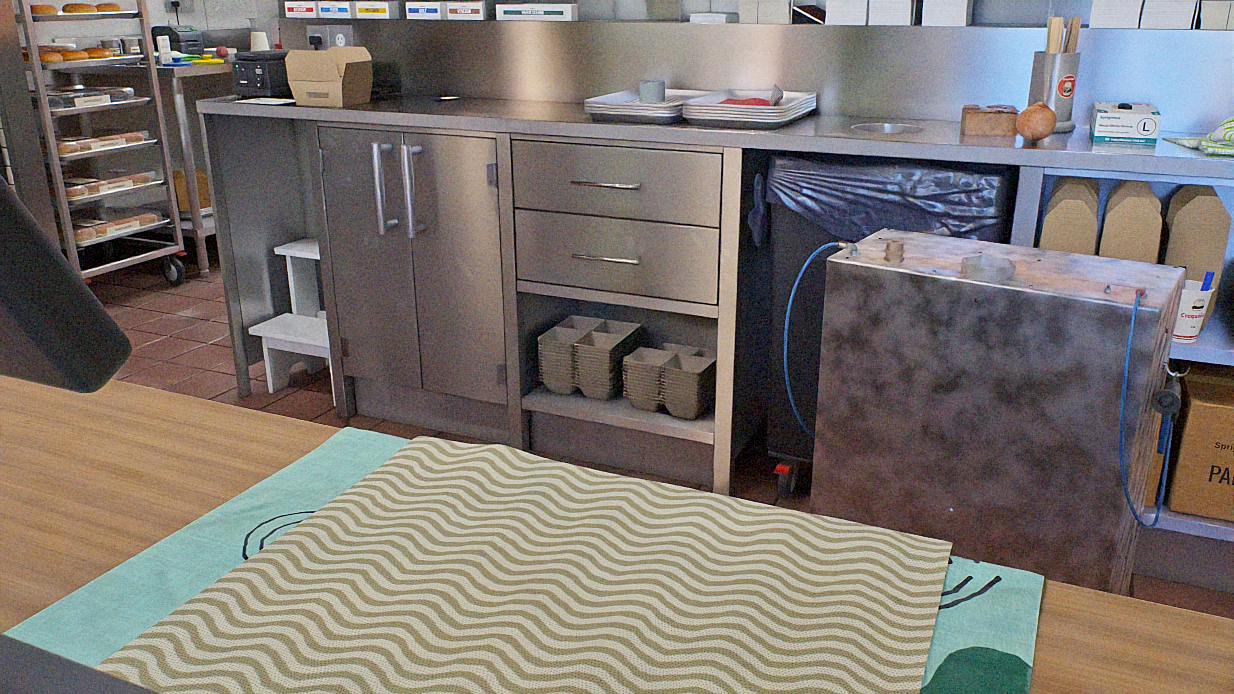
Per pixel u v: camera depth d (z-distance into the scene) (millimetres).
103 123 4633
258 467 690
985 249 1548
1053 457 1400
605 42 2683
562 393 2746
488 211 2572
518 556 577
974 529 1498
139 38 4630
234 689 470
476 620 520
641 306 2473
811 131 2222
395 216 2701
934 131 2214
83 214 4277
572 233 2489
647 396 2594
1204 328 2083
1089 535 1402
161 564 574
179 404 794
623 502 632
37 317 417
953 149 2048
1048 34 2183
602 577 557
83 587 552
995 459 1449
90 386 446
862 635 506
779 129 2254
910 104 2408
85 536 605
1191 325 1985
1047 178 2328
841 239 2247
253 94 2928
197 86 5086
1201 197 1975
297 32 3093
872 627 513
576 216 2469
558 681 474
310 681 475
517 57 2805
